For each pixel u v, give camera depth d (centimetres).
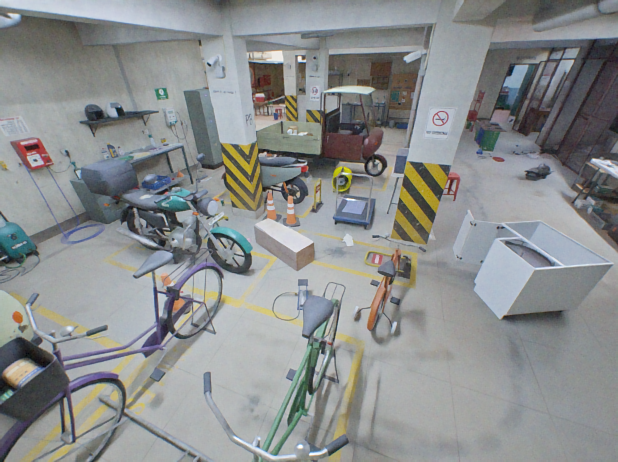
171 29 232.4
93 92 395.9
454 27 216.2
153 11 212.6
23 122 331.2
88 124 397.6
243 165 372.2
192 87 565.0
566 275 219.3
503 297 244.0
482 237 285.8
